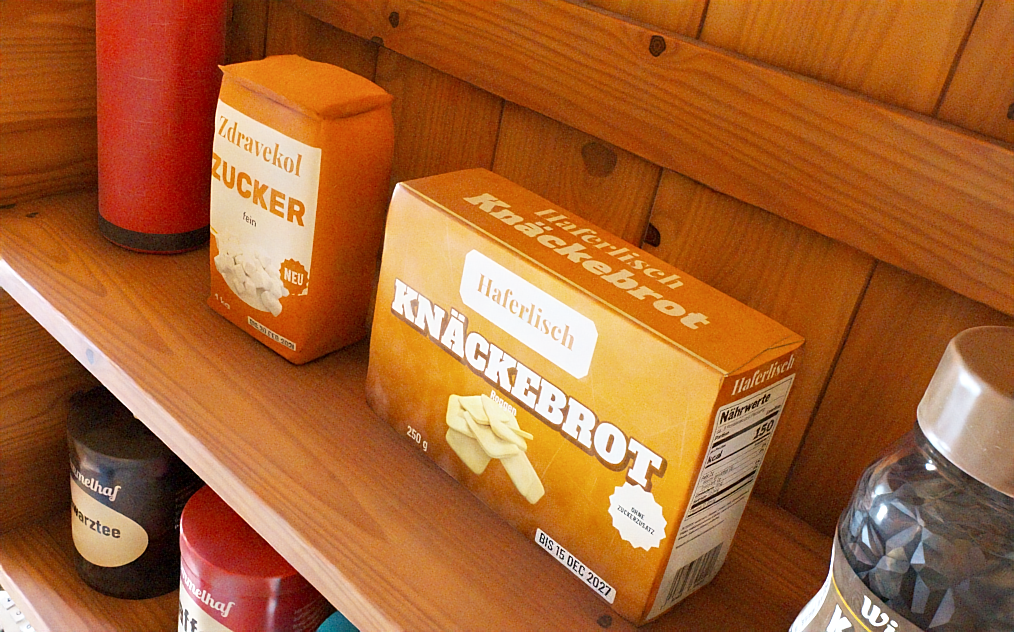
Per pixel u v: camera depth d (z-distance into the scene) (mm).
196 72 604
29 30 647
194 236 658
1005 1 387
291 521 454
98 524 740
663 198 519
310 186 507
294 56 565
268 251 540
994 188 393
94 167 723
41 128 682
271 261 541
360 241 544
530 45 538
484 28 558
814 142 440
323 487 477
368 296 576
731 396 373
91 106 700
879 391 461
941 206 409
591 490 425
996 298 402
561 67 527
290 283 538
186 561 649
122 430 731
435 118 623
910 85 419
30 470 806
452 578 437
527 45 540
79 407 748
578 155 551
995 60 394
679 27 488
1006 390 294
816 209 447
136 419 744
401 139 650
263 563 635
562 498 439
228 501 486
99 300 597
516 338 437
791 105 443
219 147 546
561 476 436
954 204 405
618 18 497
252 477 477
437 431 495
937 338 437
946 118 412
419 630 409
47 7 648
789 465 505
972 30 397
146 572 761
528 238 444
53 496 834
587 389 413
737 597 450
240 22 742
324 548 442
